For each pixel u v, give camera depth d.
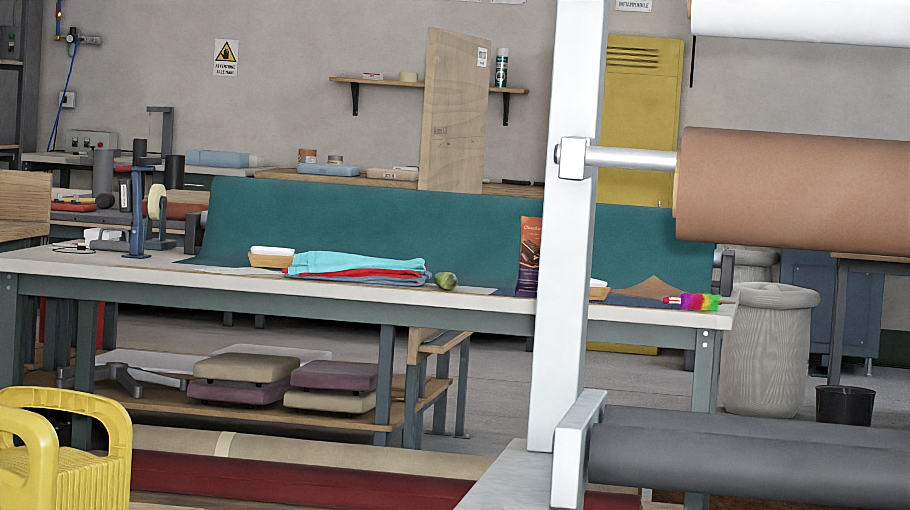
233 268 5.558
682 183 2.528
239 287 5.347
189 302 5.418
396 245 5.832
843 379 11.029
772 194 2.513
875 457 2.380
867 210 2.498
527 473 2.575
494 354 11.115
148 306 12.304
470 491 2.435
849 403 8.391
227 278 5.350
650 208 5.790
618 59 11.871
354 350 10.897
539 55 11.959
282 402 7.515
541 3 11.939
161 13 12.274
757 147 2.535
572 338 2.716
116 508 3.565
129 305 12.291
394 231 5.845
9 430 3.395
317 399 7.241
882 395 10.493
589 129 2.696
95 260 5.536
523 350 11.372
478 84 8.063
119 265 5.414
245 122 12.241
